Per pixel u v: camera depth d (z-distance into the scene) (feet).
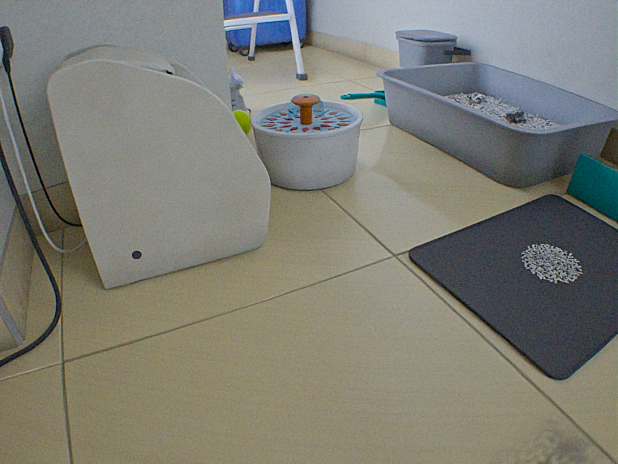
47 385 1.375
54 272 1.952
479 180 2.639
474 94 3.506
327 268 1.947
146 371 1.461
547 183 2.602
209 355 1.531
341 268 1.944
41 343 1.552
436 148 3.073
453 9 3.960
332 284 1.853
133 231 1.749
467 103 3.502
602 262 1.878
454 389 1.371
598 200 2.280
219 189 1.827
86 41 1.917
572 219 2.212
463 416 1.278
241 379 1.440
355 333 1.611
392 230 2.187
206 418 1.304
